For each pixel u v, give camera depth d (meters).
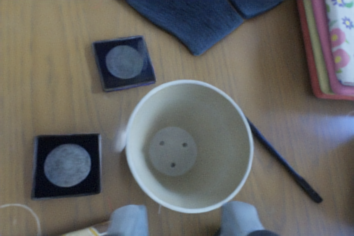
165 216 0.223
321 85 0.281
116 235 0.082
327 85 0.277
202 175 0.219
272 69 0.296
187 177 0.225
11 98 0.216
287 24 0.320
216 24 0.281
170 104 0.212
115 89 0.236
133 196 0.221
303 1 0.315
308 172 0.272
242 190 0.248
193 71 0.268
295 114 0.287
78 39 0.245
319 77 0.284
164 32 0.271
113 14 0.262
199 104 0.213
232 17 0.290
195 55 0.272
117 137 0.230
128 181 0.223
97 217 0.209
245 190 0.248
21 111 0.216
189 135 0.244
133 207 0.097
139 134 0.203
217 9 0.287
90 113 0.230
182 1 0.276
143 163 0.207
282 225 0.249
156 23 0.265
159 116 0.220
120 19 0.262
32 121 0.216
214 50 0.282
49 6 0.246
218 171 0.208
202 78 0.269
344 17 0.265
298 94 0.296
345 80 0.247
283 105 0.286
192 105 0.216
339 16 0.264
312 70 0.298
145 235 0.100
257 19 0.310
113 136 0.230
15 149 0.207
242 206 0.094
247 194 0.248
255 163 0.259
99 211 0.211
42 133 0.215
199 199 0.184
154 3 0.267
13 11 0.236
